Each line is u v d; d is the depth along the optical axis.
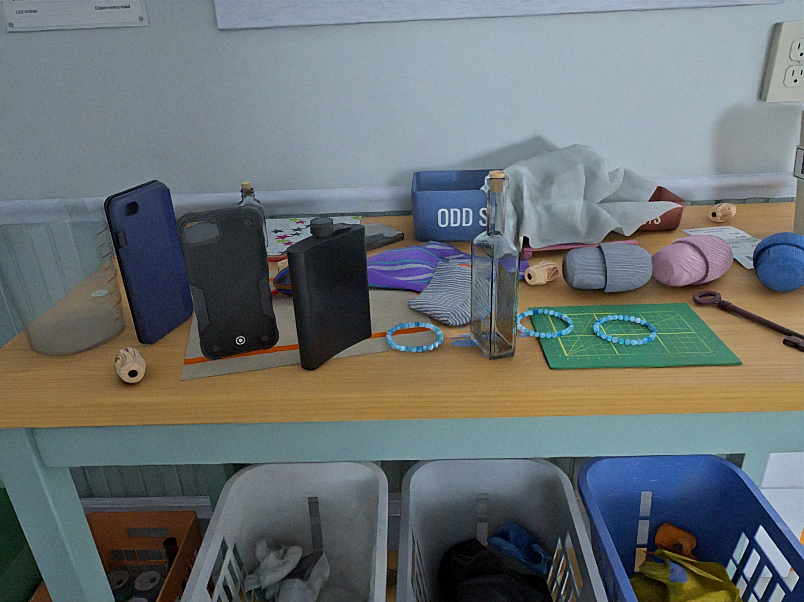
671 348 0.608
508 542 1.112
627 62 0.972
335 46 0.971
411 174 1.057
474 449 0.624
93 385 0.598
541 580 1.097
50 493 0.657
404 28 0.958
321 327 0.598
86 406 0.577
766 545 1.376
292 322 0.701
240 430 0.620
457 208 0.895
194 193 1.081
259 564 1.215
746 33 0.950
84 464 0.644
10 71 0.999
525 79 0.986
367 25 0.957
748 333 0.635
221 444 0.628
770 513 1.030
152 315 0.659
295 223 1.038
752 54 0.963
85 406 0.577
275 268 0.857
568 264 0.721
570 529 1.043
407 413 0.573
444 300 0.708
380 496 1.106
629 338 0.630
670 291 0.734
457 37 0.962
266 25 0.945
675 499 1.200
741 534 1.096
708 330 0.638
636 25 0.949
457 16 0.933
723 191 1.047
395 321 0.692
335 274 0.597
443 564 1.181
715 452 0.619
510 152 1.037
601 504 1.193
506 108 1.006
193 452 0.634
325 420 0.579
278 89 1.002
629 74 0.980
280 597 1.070
